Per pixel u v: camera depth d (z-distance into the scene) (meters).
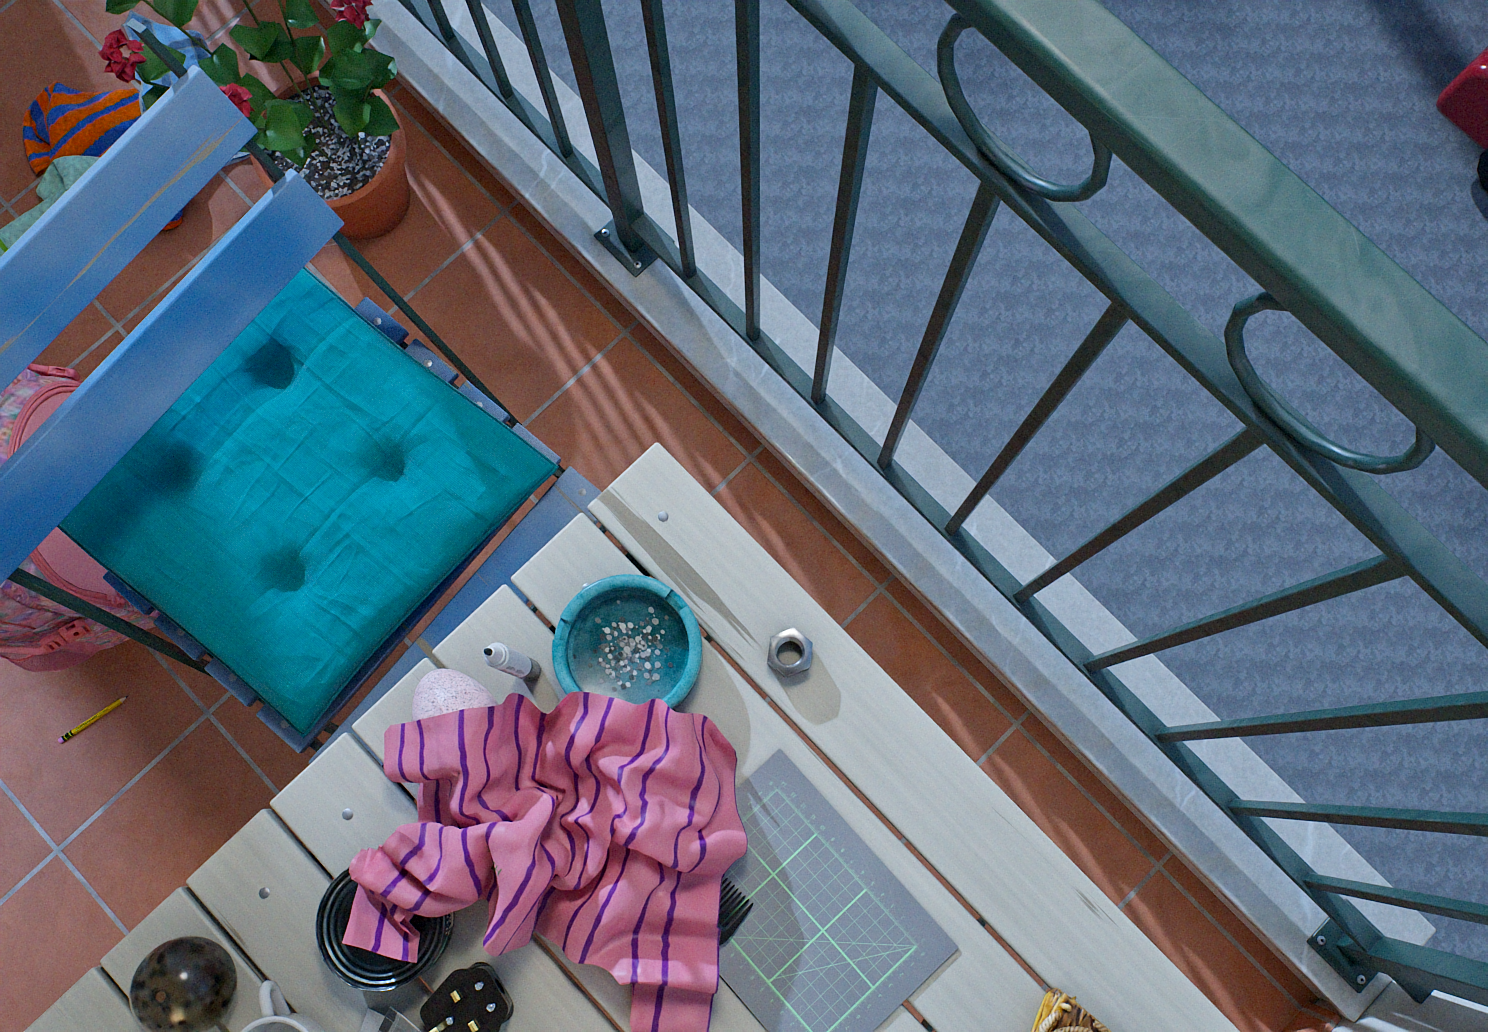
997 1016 0.830
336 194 1.549
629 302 1.572
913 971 0.833
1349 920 1.347
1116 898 1.537
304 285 1.152
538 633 0.878
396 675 1.131
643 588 0.859
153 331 0.957
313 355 1.134
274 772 1.568
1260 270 0.579
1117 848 1.548
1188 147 0.577
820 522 1.626
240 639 1.086
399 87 1.744
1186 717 1.469
